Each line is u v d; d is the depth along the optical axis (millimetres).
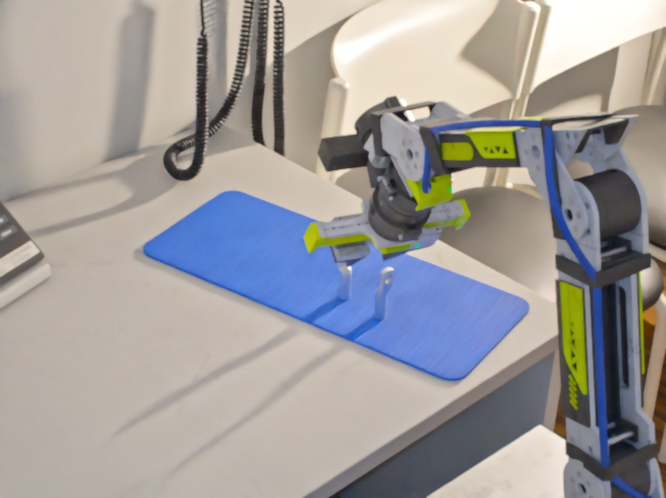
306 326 1694
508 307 1740
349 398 1584
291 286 1757
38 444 1496
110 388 1580
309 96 2263
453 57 2366
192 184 1962
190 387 1588
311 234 1549
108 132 1986
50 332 1662
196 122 1917
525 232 2344
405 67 2295
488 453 1888
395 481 2056
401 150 1447
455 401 1593
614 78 2931
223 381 1599
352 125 2217
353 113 2213
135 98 1996
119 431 1519
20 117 1864
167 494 1441
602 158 1266
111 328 1674
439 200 1479
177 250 1814
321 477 1473
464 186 2695
